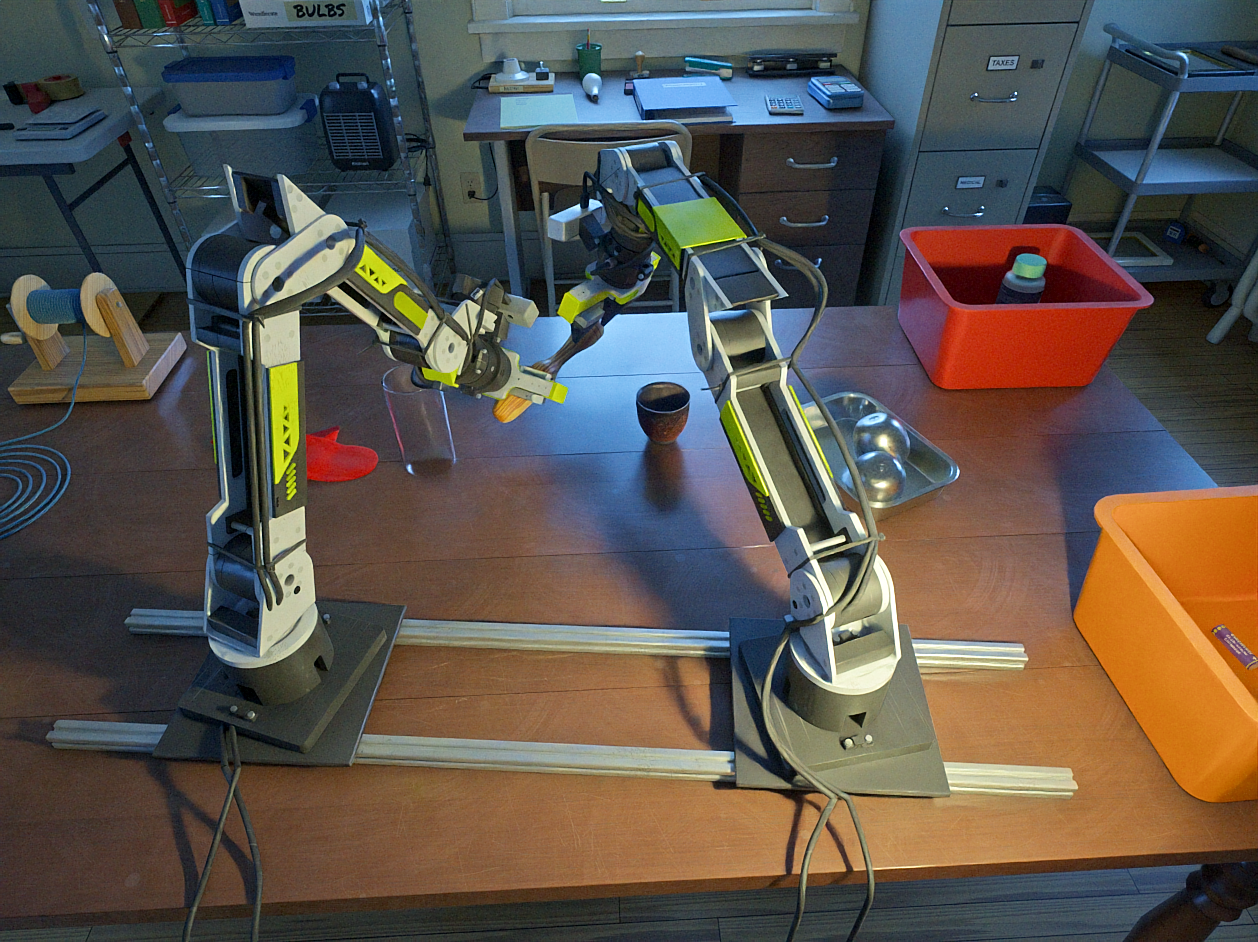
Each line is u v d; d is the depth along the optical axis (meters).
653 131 2.175
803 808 0.703
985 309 1.070
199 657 0.835
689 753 0.723
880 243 2.518
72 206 2.334
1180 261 2.823
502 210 2.606
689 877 0.660
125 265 2.999
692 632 0.826
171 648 0.845
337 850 0.680
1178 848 0.672
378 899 0.654
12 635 0.861
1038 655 0.823
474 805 0.709
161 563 0.939
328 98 2.291
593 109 2.295
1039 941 1.305
